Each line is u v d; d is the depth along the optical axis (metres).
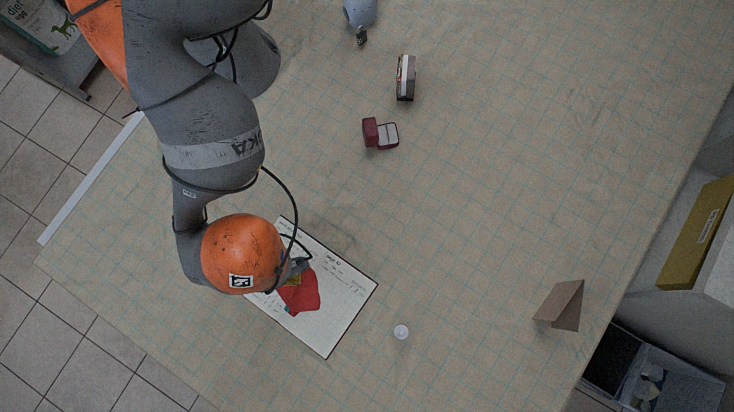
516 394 0.915
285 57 1.149
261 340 0.986
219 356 0.985
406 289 0.984
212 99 0.508
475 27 1.122
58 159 2.028
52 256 1.076
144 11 0.439
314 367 0.962
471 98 1.078
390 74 1.112
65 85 1.938
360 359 0.958
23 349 1.832
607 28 1.090
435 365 0.942
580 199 0.998
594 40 1.086
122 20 0.437
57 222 1.099
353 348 0.965
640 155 1.009
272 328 0.990
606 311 0.937
